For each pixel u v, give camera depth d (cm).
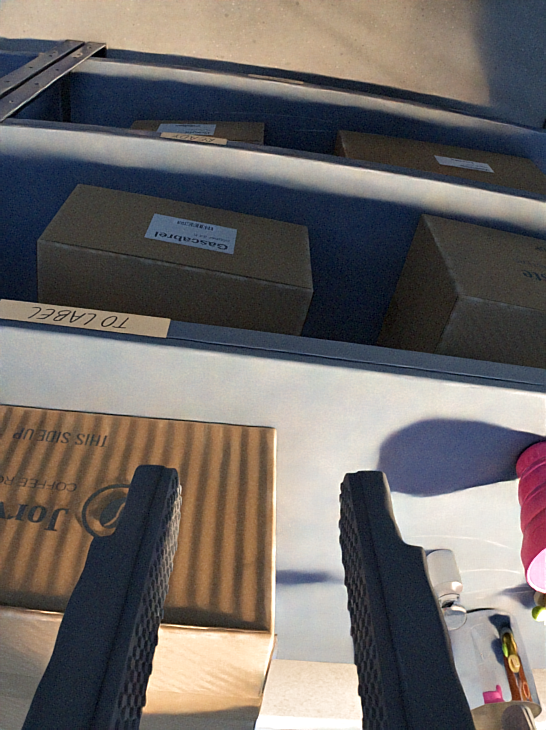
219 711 37.3
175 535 16.3
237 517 36.0
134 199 71.5
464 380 39.7
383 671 10.4
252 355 38.7
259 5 104.6
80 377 40.0
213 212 72.8
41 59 94.0
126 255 61.1
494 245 69.9
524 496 40.6
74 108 103.7
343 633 62.3
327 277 79.9
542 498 37.9
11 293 82.8
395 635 11.1
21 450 38.6
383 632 11.3
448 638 11.0
